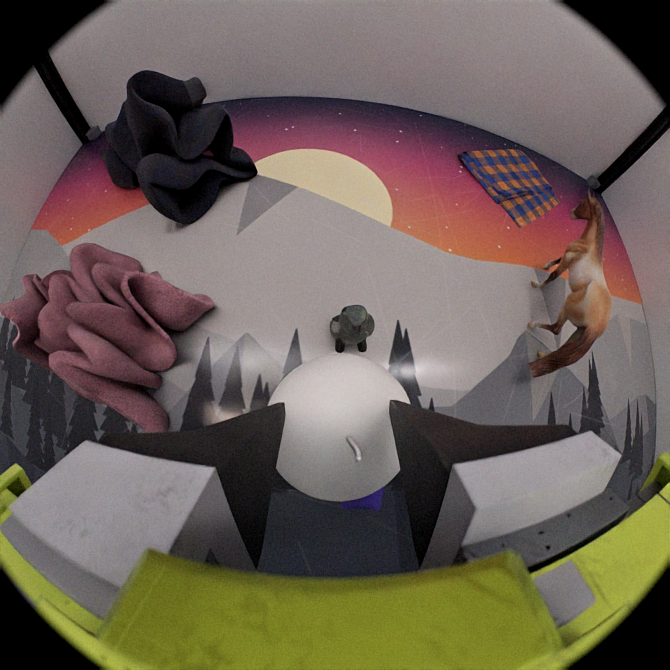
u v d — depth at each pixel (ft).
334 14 0.744
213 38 0.813
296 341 0.929
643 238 1.093
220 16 0.672
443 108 1.320
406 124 1.310
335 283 0.993
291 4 0.668
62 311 0.653
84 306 0.609
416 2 0.608
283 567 0.722
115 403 0.648
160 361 0.832
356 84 1.232
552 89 0.866
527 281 1.077
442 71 1.040
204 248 0.997
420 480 0.192
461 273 1.049
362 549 0.760
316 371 0.365
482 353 0.968
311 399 0.343
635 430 0.927
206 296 0.930
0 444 0.640
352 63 1.078
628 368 1.025
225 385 0.874
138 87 0.462
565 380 0.968
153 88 0.516
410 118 1.337
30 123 0.590
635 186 1.035
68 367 0.530
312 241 1.032
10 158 0.570
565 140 1.212
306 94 1.318
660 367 0.989
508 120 1.259
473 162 1.228
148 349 0.847
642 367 1.042
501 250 1.106
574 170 1.445
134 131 0.611
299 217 1.059
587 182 1.468
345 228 1.059
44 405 0.760
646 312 1.148
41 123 0.688
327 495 0.337
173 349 0.786
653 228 0.965
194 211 1.018
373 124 1.280
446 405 0.909
